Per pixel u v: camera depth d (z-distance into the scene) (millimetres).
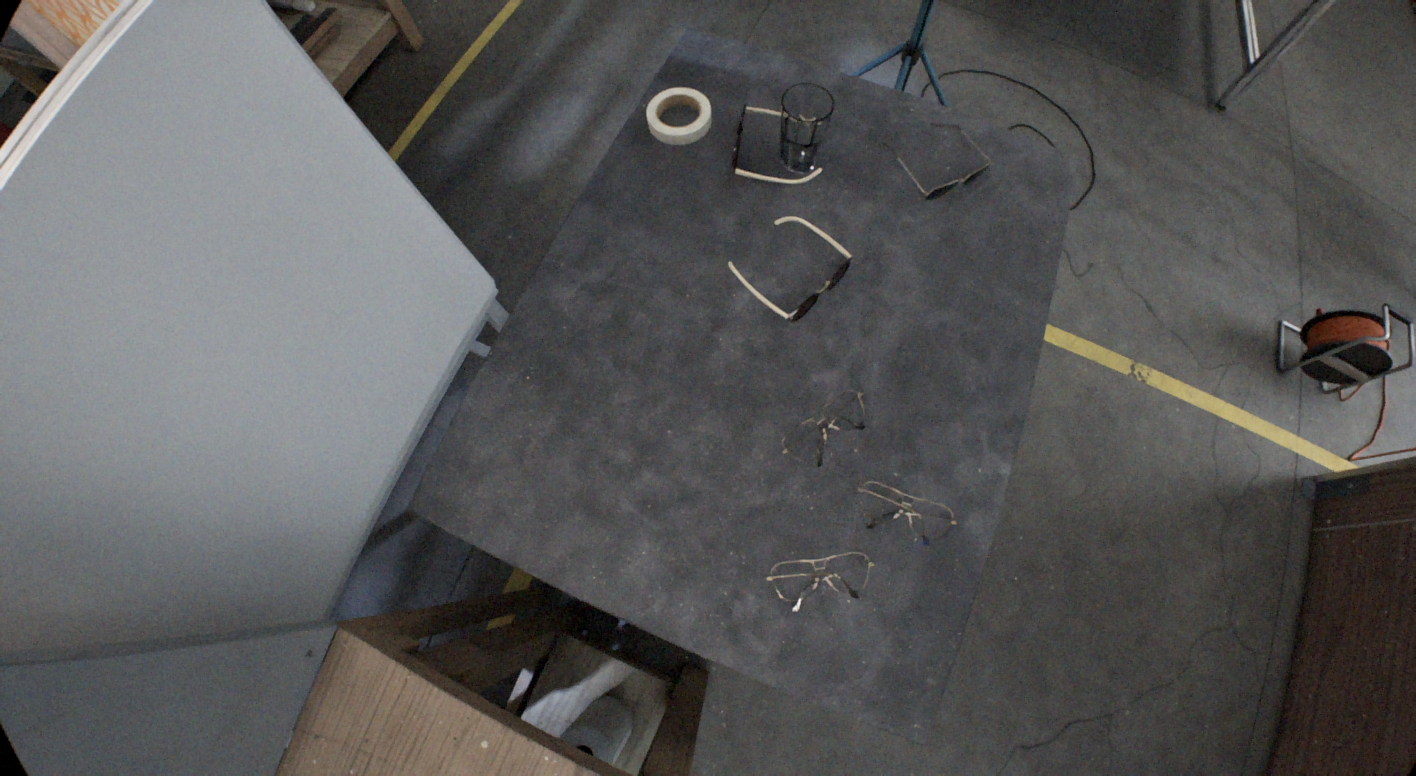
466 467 752
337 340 589
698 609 690
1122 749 1270
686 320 810
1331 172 1841
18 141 251
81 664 290
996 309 804
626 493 737
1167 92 1950
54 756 270
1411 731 859
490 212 1821
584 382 785
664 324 809
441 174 1880
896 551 705
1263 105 1942
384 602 1446
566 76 2002
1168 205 1778
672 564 708
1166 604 1381
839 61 1991
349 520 718
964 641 1383
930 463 738
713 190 877
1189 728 1271
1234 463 1493
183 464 444
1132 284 1684
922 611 681
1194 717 1279
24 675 247
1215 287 1676
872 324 801
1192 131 1887
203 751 423
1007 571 1433
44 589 330
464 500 738
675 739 838
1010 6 2094
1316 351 1415
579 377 788
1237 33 2085
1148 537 1441
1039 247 835
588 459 752
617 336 805
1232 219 1760
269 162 426
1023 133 1876
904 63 1323
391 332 672
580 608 1437
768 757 1312
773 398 771
